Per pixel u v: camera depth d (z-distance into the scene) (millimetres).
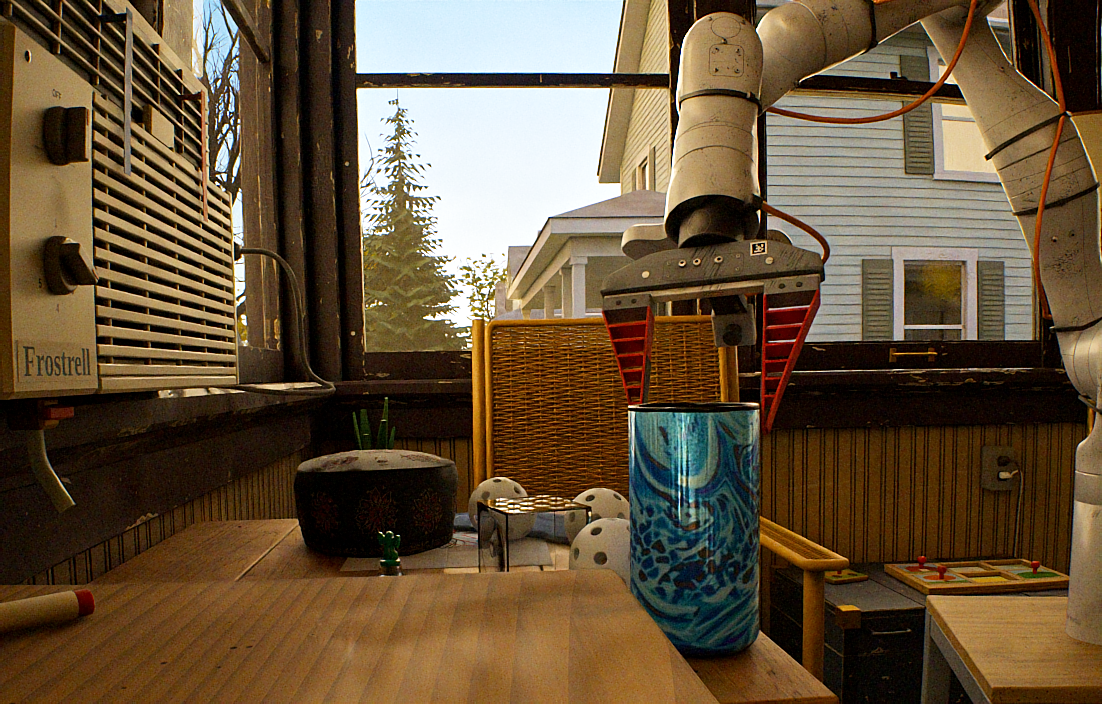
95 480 803
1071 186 775
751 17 2123
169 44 1075
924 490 2233
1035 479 2253
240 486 1411
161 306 663
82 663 273
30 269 450
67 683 254
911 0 748
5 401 572
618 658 271
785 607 1949
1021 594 1703
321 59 2066
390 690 248
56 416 529
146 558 918
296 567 862
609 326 669
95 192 538
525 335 1843
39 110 454
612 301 677
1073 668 745
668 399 1822
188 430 1022
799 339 606
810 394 2166
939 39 834
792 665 549
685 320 1841
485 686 249
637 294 671
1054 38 2170
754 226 690
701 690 243
